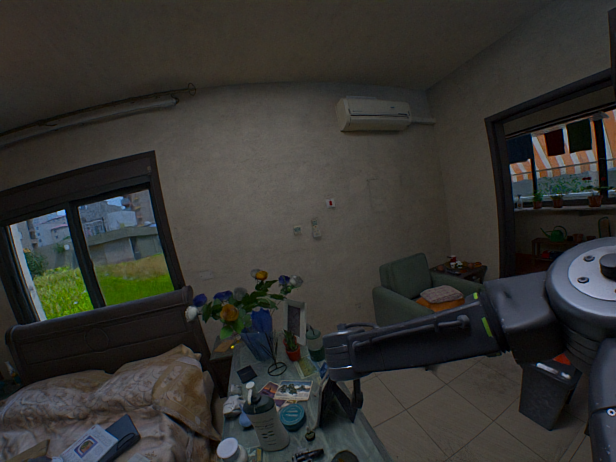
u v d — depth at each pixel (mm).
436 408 1170
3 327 1099
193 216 1609
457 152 2089
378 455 459
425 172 2291
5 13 425
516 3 920
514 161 2427
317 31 1190
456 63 1669
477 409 1064
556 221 2550
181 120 1500
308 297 1975
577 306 99
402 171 2187
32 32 558
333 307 2065
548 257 2590
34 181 1142
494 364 1360
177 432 845
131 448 716
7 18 445
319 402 546
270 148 1752
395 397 1352
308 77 1726
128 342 1350
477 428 948
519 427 856
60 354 1166
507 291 164
